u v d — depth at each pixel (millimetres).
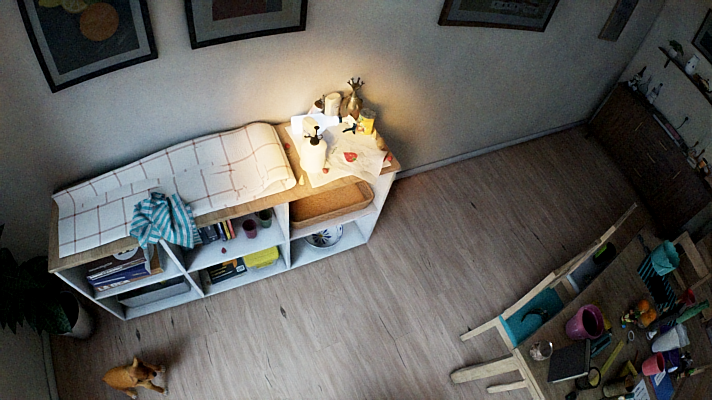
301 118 1384
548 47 1846
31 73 702
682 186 2115
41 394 1008
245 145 1280
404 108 1783
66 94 847
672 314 982
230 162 1267
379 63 1438
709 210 2048
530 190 2544
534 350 975
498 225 2280
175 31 912
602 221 2480
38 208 1107
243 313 1692
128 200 1109
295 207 1609
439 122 2046
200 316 1638
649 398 878
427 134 2100
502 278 2028
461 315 1848
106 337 1441
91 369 1310
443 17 1315
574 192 2630
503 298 1942
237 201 1193
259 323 1675
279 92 1336
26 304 928
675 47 1912
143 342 1483
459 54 1594
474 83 1857
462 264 2055
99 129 1033
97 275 1109
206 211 1149
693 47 1777
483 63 1733
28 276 883
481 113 2177
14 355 931
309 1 1048
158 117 1144
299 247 1892
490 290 1967
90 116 970
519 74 1974
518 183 2568
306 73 1316
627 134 2632
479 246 2153
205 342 1560
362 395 1521
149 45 881
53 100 828
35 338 1188
